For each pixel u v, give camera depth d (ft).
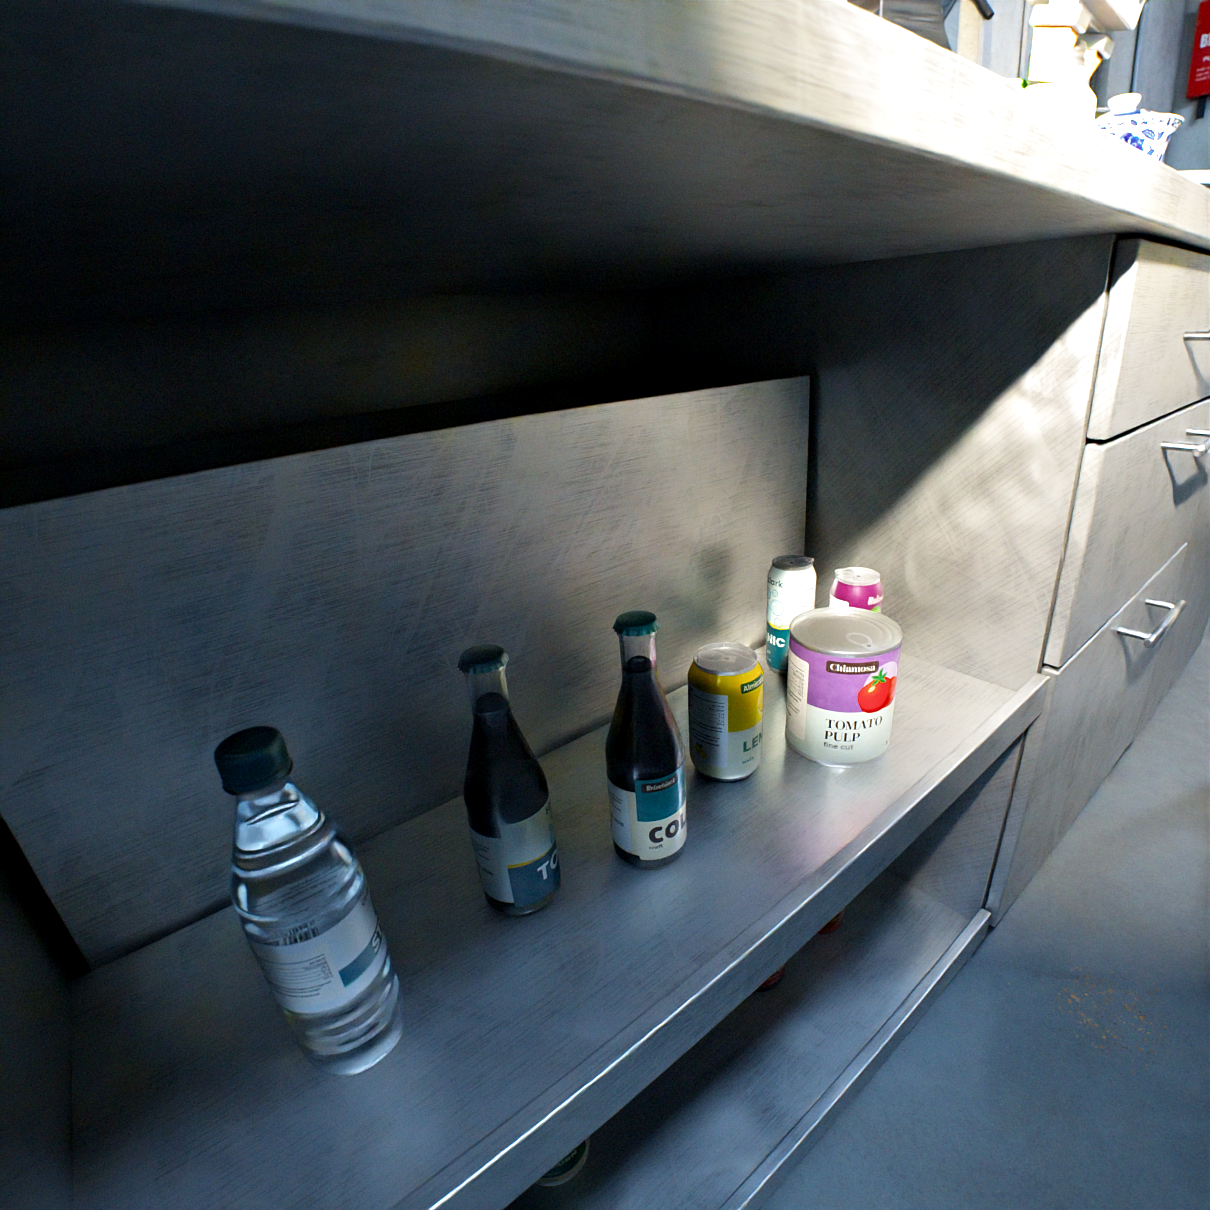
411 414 2.075
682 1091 2.090
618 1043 1.095
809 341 2.439
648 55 0.517
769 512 2.502
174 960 1.415
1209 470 3.011
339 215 0.904
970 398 2.037
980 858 2.495
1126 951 2.649
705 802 1.814
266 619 1.469
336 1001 1.074
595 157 0.735
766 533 2.525
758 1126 1.966
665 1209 1.776
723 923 1.429
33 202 0.643
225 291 1.565
